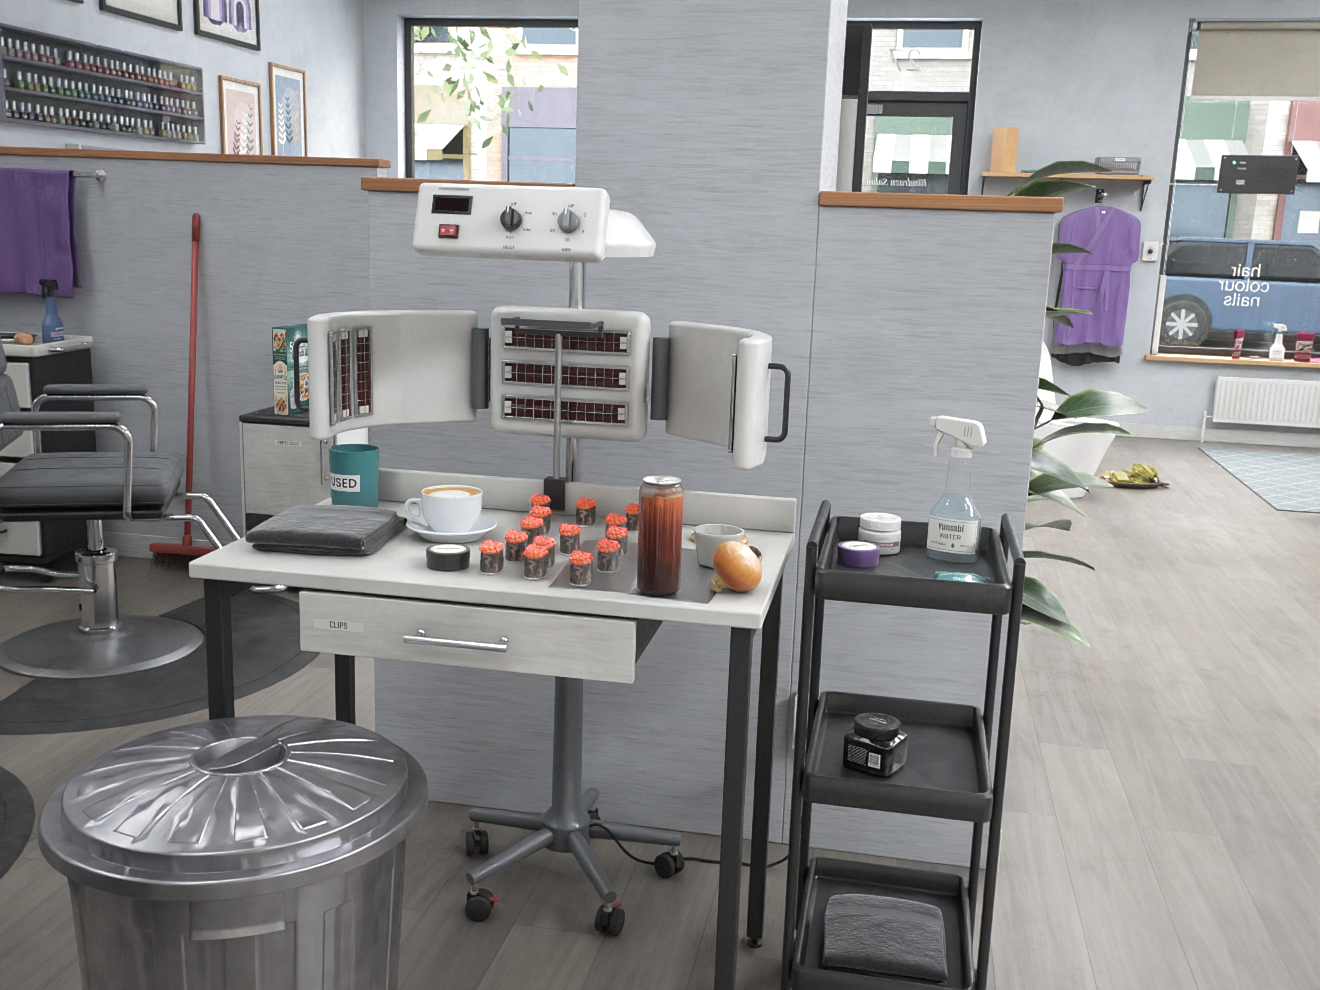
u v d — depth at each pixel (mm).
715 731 2841
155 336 4785
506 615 1901
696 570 2038
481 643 1880
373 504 2369
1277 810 3128
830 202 2561
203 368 4774
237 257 4661
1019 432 2589
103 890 1568
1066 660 4154
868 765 2064
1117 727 3609
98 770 1774
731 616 1838
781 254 2610
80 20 6175
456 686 2941
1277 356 8473
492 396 2430
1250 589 5067
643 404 2382
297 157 4533
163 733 1909
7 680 3678
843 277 2595
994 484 2619
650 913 2562
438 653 1935
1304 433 8529
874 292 2589
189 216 4665
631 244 2078
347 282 4600
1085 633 4439
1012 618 1884
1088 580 5113
